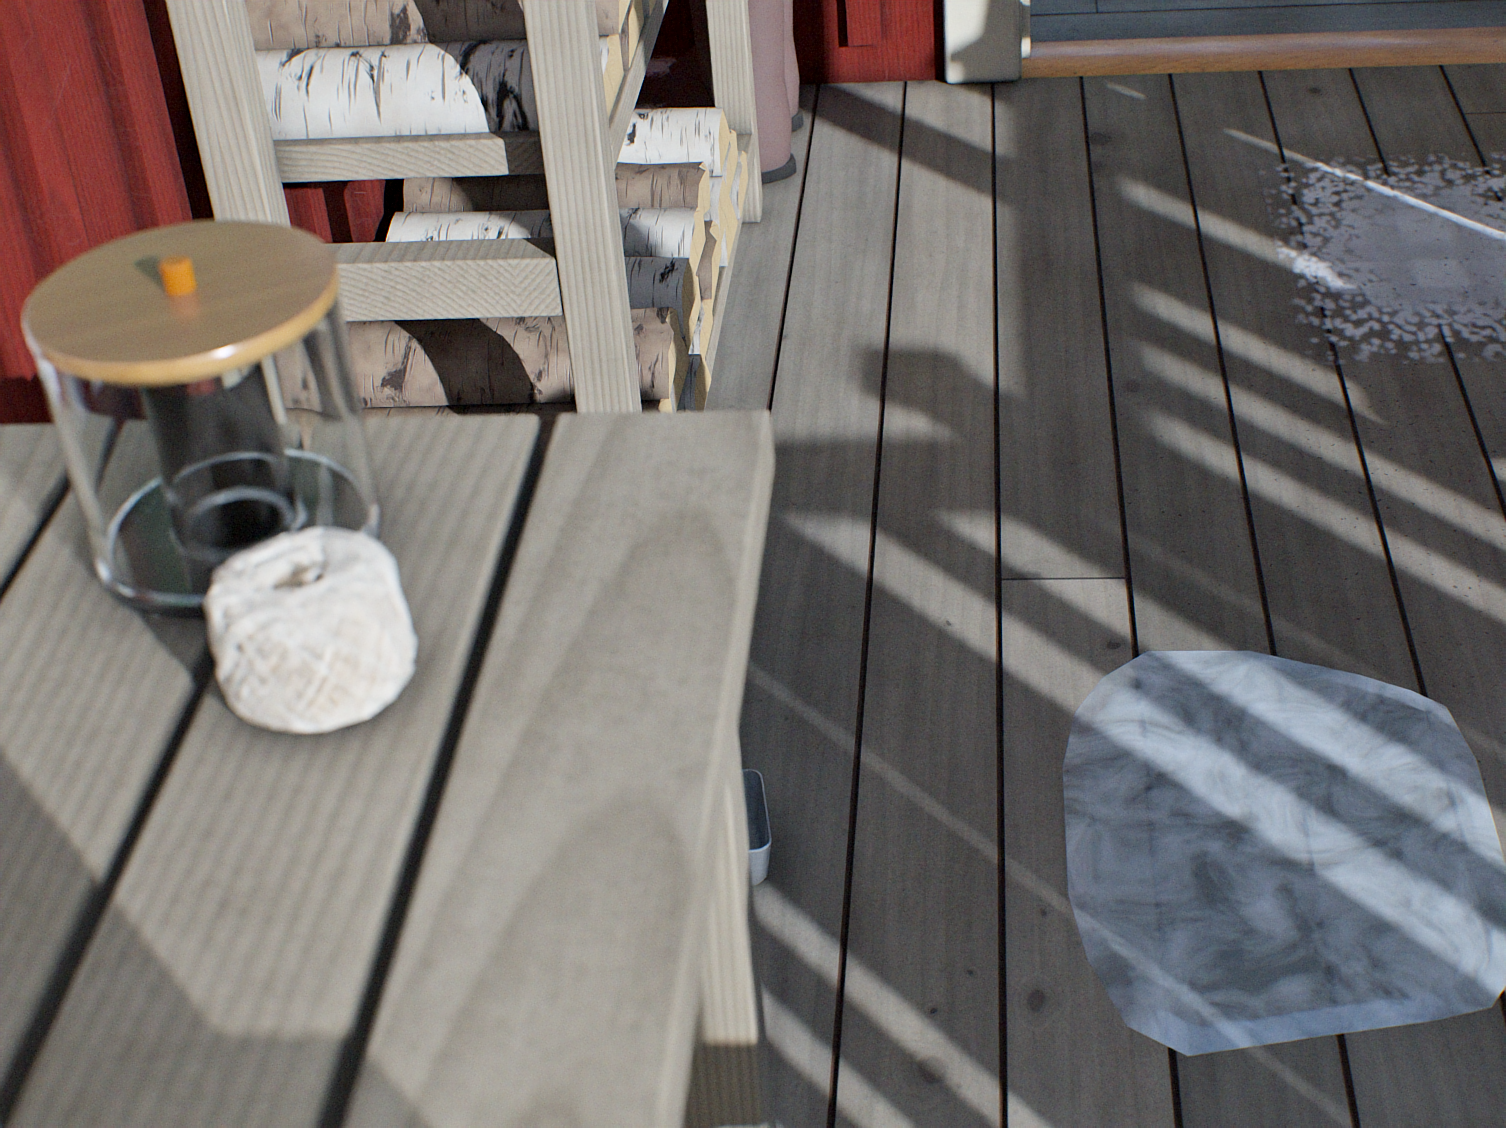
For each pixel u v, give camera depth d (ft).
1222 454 7.339
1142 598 6.711
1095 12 10.635
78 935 2.472
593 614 2.873
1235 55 10.018
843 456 7.498
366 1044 2.374
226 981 2.367
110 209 5.176
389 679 2.707
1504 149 9.086
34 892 2.506
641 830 2.520
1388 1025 5.236
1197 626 6.576
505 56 5.575
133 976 2.383
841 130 9.707
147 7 5.414
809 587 6.884
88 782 2.663
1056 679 6.417
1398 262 8.341
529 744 2.663
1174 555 6.884
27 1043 2.338
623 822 2.534
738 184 8.124
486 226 7.102
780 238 8.882
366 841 2.538
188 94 5.386
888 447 7.524
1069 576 6.832
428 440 3.265
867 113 9.838
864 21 9.910
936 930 5.611
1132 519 7.063
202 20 5.274
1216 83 9.840
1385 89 9.660
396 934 2.498
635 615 2.865
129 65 5.161
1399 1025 5.235
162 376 2.708
